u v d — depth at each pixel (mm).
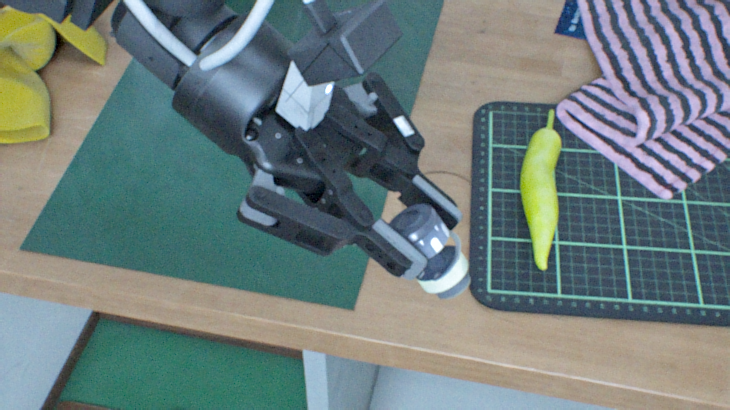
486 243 748
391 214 772
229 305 714
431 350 689
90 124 839
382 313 709
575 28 923
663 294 716
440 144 823
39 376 1141
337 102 596
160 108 850
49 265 738
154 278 730
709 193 782
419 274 600
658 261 736
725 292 717
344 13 528
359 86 618
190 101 563
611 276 727
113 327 1180
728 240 750
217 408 1107
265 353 1155
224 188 788
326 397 816
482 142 820
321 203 575
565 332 698
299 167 563
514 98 861
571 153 811
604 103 837
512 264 735
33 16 873
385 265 571
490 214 767
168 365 1144
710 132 821
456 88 869
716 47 877
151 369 1141
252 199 539
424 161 810
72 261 741
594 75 881
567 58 896
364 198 781
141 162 807
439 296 603
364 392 1052
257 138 564
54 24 857
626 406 685
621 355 686
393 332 698
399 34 522
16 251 747
